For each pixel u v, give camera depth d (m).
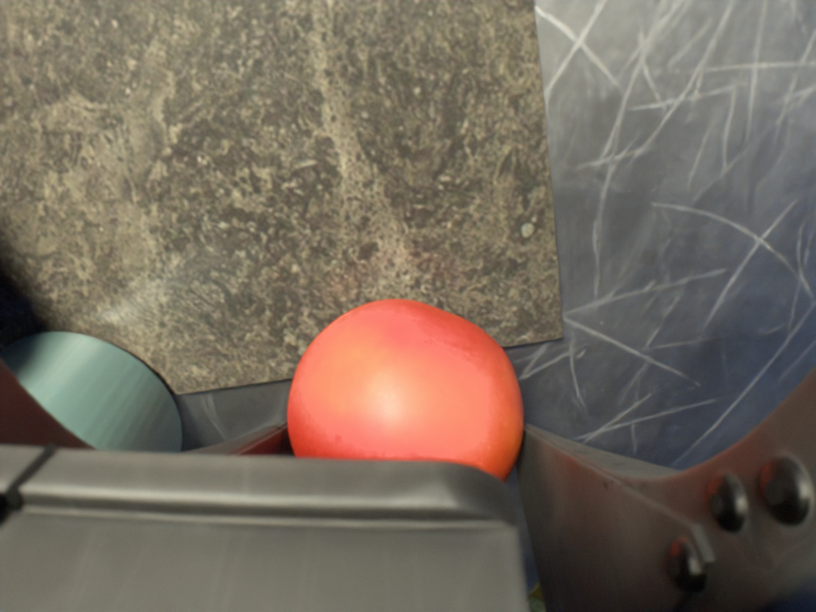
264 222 0.151
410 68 0.138
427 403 0.118
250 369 0.166
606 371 0.170
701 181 0.150
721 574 0.059
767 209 0.153
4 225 0.150
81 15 0.132
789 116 0.144
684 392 0.173
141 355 0.164
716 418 0.176
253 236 0.152
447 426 0.118
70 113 0.140
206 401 0.173
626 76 0.141
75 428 0.130
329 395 0.123
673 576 0.064
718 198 0.152
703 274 0.159
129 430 0.143
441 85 0.139
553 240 0.153
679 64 0.140
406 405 0.118
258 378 0.167
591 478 0.096
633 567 0.079
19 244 0.152
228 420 0.175
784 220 0.154
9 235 0.151
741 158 0.148
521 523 0.190
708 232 0.155
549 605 0.121
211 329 0.162
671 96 0.142
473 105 0.141
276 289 0.157
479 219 0.151
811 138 0.146
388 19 0.134
